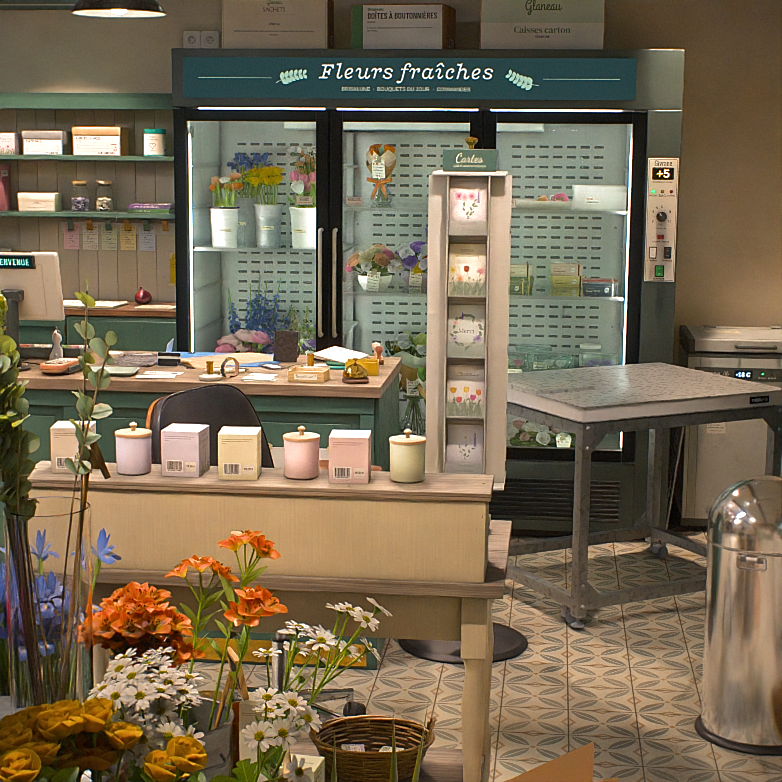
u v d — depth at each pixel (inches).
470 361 194.72
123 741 91.05
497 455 196.27
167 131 282.34
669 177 244.41
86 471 99.92
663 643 204.10
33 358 207.75
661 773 162.12
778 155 272.46
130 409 191.32
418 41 254.38
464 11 274.30
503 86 244.99
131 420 191.31
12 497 99.53
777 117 271.42
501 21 251.38
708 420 214.03
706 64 271.26
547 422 211.54
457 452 195.72
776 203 273.84
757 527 164.21
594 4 249.86
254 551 116.52
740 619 166.45
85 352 99.79
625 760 165.44
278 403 188.56
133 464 127.20
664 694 185.28
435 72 245.79
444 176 191.25
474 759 127.16
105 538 122.50
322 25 255.80
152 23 280.68
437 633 126.34
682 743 170.25
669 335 248.61
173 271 286.40
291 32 256.19
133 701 93.02
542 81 244.21
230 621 115.61
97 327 274.92
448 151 190.00
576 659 197.50
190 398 164.43
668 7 270.39
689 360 257.52
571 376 229.75
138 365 201.22
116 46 282.08
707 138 273.31
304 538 124.66
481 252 191.45
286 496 124.25
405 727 144.35
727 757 166.49
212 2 278.88
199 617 116.60
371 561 124.36
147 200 284.84
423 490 123.04
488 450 196.30
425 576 124.07
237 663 112.34
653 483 246.31
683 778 160.90
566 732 173.12
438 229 192.40
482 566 123.42
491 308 193.29
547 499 254.99
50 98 273.28
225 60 249.11
